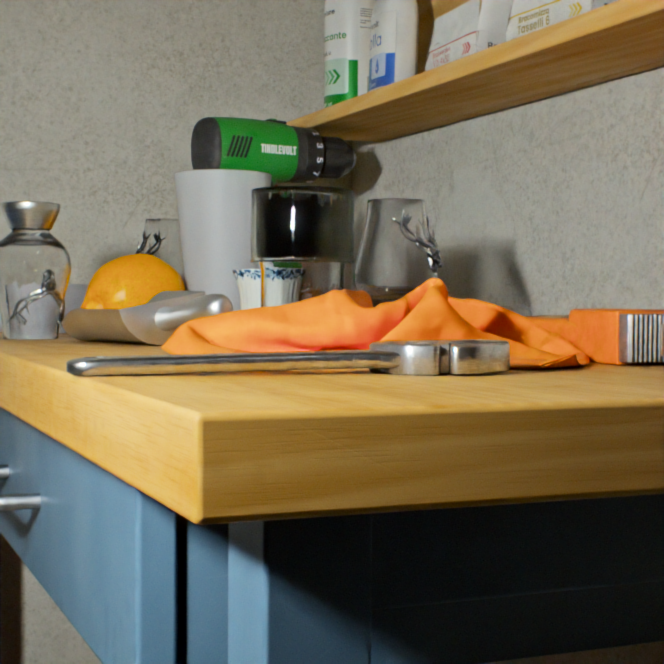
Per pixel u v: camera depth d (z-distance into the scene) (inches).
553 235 44.29
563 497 16.77
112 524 23.25
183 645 22.35
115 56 56.17
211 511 14.83
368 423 15.59
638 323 25.61
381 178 57.71
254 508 15.04
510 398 17.16
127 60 56.39
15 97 54.52
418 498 15.90
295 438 15.22
